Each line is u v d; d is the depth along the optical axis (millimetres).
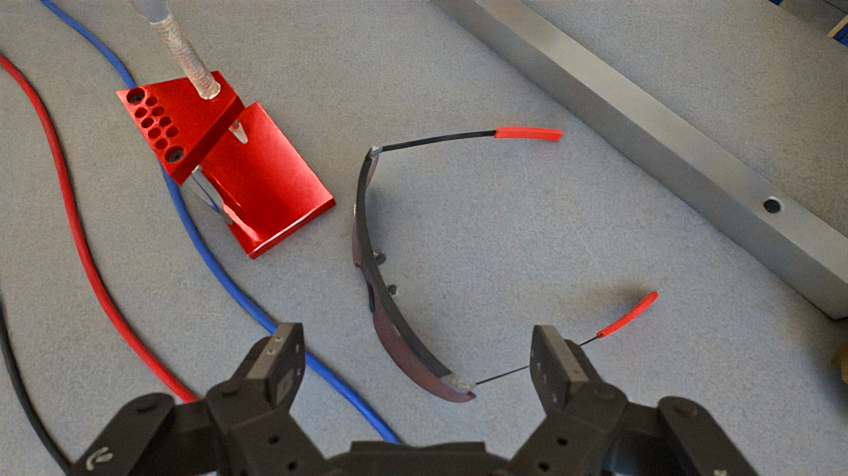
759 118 316
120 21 369
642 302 259
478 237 288
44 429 251
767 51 338
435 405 250
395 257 284
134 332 271
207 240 292
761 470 234
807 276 256
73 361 265
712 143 275
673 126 280
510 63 339
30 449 248
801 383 249
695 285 272
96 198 307
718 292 270
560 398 131
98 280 280
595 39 348
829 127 312
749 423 242
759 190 262
